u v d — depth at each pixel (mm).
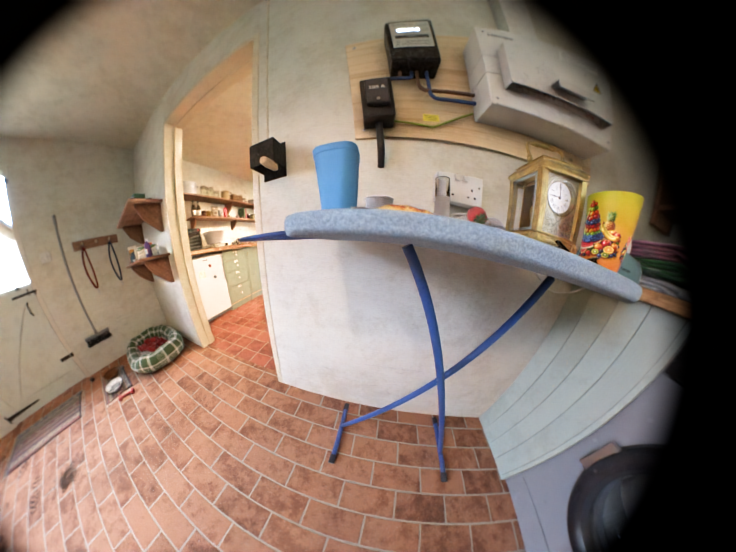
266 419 703
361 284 505
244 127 931
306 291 602
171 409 667
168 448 455
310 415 727
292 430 647
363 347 605
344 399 794
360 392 722
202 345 1256
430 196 296
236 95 527
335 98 236
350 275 508
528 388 242
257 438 599
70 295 535
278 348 811
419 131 208
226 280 1867
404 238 125
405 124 213
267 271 633
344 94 221
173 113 384
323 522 267
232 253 1868
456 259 334
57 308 433
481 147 148
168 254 898
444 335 440
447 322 419
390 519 236
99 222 650
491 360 369
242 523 250
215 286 1694
